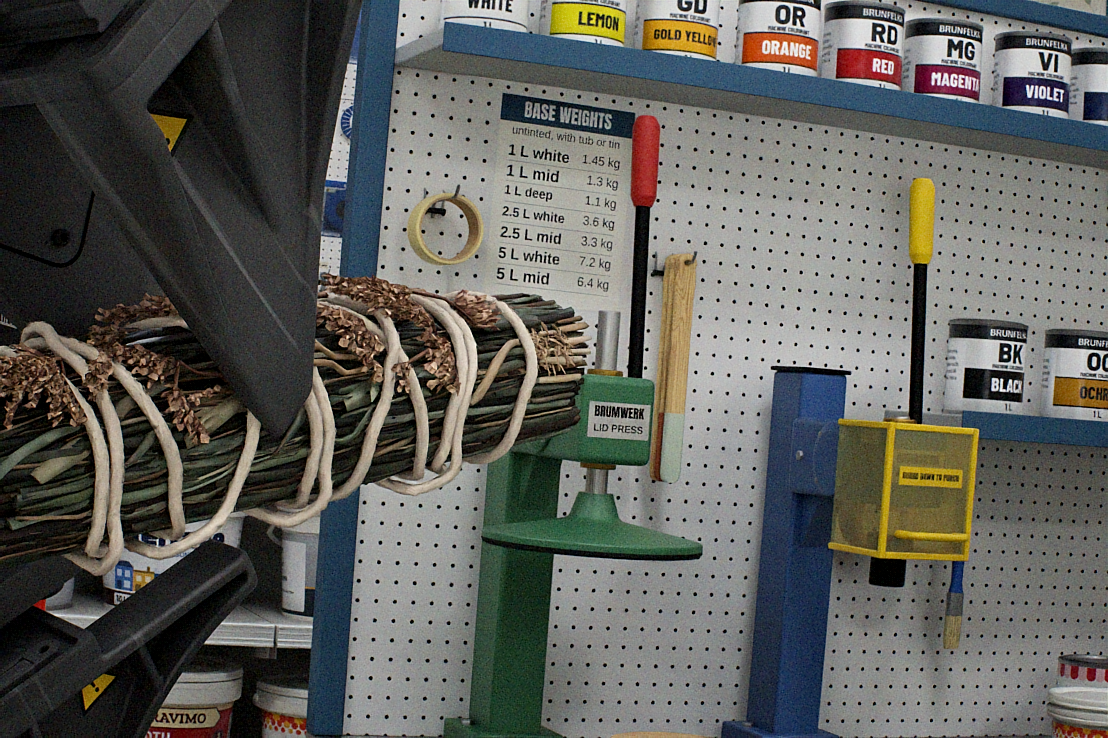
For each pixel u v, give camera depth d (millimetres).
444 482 408
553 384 434
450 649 2599
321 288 6008
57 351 336
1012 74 2750
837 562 2809
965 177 2881
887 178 2832
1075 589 2964
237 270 343
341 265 2557
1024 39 2742
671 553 2227
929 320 2860
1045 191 2934
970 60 2717
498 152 2615
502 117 2616
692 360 2722
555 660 2653
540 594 2508
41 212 371
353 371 380
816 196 2790
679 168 2711
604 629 2679
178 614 520
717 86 2503
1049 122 2690
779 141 2767
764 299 2761
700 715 2733
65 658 498
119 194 318
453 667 2601
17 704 490
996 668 2912
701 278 2725
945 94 2707
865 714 2830
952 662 2883
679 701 2721
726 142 2737
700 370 2726
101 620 524
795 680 2643
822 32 2791
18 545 319
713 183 2730
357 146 2534
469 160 2601
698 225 2723
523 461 2490
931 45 2714
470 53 2382
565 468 2655
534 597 2505
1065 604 2957
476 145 2604
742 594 2754
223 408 351
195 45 317
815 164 2788
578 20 2494
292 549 3828
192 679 3658
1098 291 2972
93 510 330
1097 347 2767
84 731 525
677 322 2628
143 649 522
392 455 393
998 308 2904
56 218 374
